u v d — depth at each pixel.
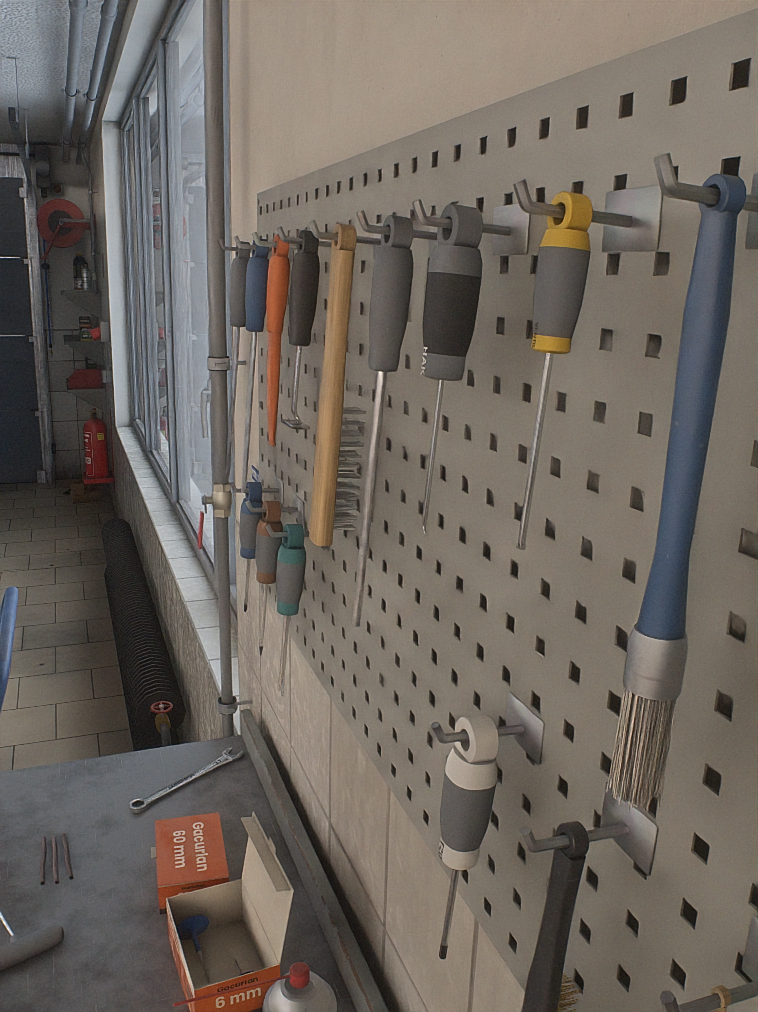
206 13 1.214
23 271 6.340
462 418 0.595
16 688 3.423
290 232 1.075
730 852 0.369
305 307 0.799
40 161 5.960
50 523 5.693
